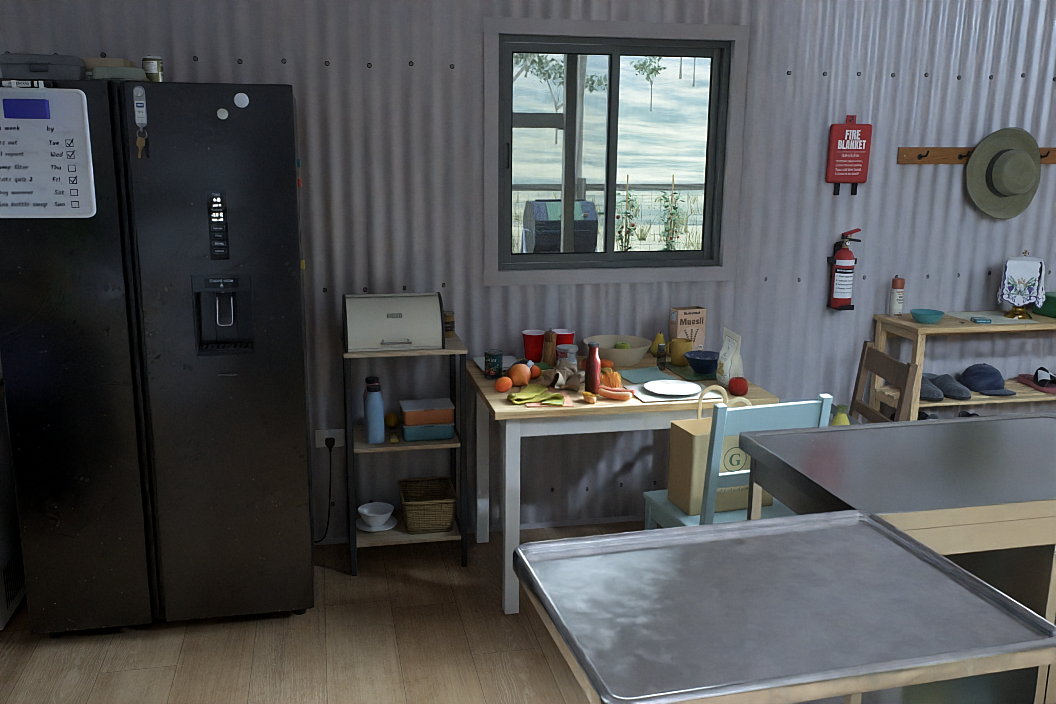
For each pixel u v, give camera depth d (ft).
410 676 9.805
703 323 12.903
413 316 11.591
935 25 13.167
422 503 12.056
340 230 12.120
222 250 9.740
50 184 9.271
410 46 11.775
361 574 12.046
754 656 4.430
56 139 9.198
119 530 10.146
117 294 9.636
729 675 4.272
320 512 12.823
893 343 14.086
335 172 11.933
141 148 9.360
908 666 4.296
